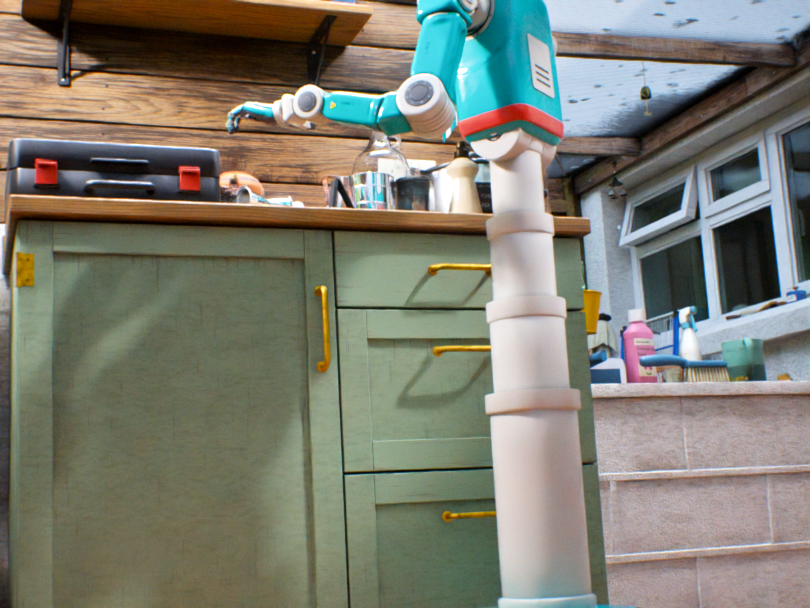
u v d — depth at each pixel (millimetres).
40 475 1945
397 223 2223
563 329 2004
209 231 2119
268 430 2097
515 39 2024
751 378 3116
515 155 2036
